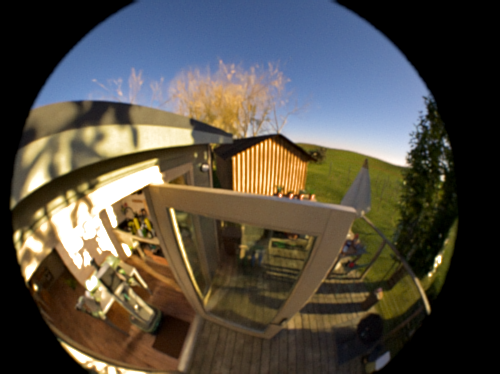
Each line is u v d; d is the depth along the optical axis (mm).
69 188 248
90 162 174
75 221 272
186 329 1367
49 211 148
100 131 181
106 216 2060
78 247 1250
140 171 678
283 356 933
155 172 814
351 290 1613
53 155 72
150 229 2163
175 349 1011
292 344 1088
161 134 425
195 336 1280
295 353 934
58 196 194
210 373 732
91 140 163
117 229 2193
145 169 732
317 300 1703
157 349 923
